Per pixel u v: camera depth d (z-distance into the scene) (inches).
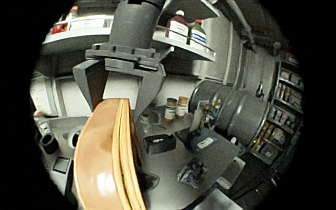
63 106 12.65
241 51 44.93
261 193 16.10
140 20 2.62
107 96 19.47
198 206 5.11
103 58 2.79
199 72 31.14
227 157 12.49
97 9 8.72
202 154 13.44
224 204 4.66
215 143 16.08
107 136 2.45
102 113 3.55
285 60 20.57
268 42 30.89
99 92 4.25
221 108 21.36
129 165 2.00
